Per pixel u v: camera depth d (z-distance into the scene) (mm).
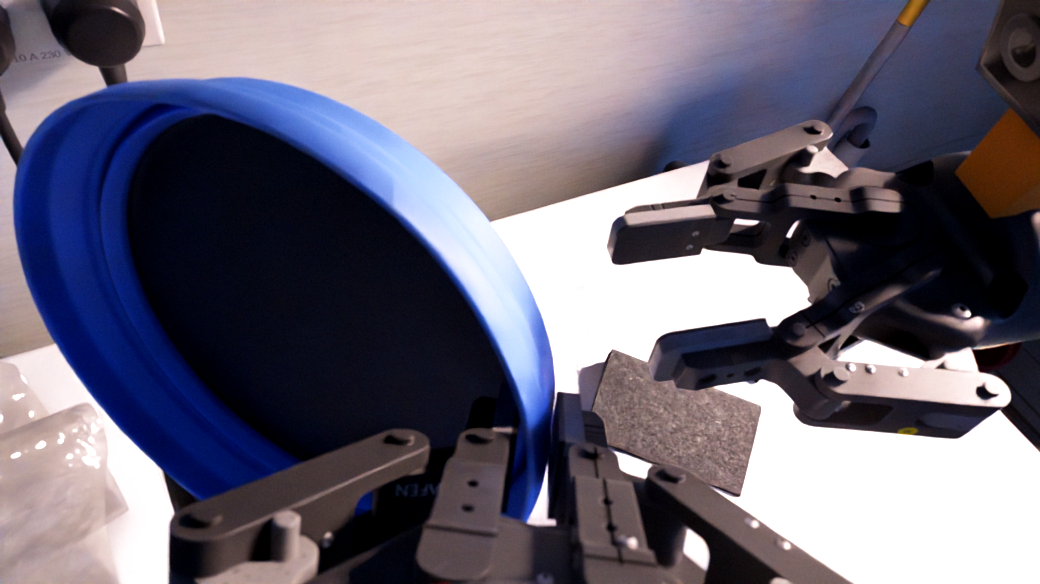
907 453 578
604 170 810
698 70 750
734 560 138
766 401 580
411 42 534
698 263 659
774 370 234
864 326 248
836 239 256
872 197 258
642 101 742
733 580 139
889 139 1178
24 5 352
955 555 531
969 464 584
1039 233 234
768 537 141
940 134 1284
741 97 836
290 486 136
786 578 128
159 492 444
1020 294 246
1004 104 1333
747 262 673
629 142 790
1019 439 611
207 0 433
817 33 811
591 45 636
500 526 134
